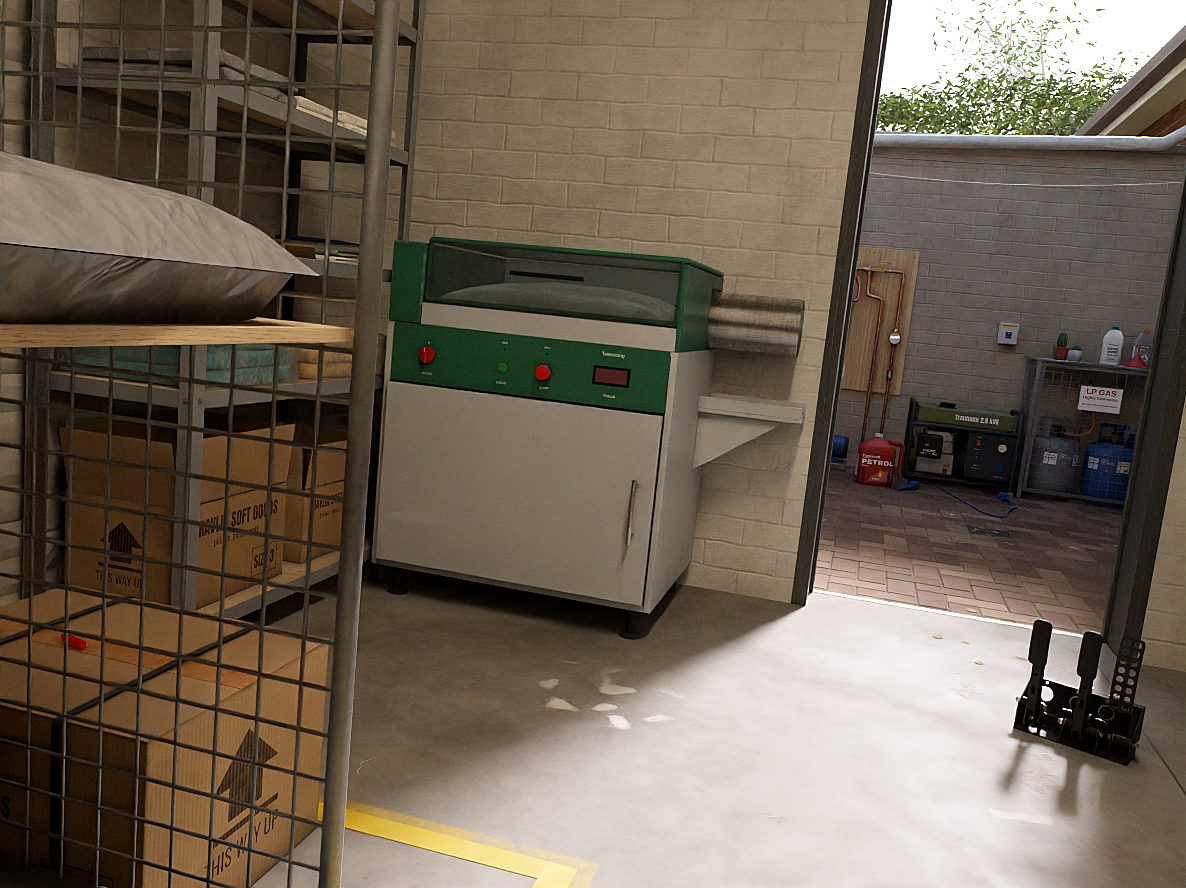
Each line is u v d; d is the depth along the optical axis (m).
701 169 3.025
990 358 6.114
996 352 6.101
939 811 1.825
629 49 3.046
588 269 3.099
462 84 3.209
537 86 3.140
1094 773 2.059
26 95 1.936
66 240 0.571
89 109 2.150
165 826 1.073
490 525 2.625
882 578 3.528
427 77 3.239
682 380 2.551
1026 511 5.294
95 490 2.107
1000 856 1.686
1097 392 5.592
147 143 2.330
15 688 1.238
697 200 3.039
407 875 1.461
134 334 0.666
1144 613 2.811
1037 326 6.020
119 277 0.630
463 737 1.932
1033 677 2.211
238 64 2.006
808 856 1.624
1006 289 6.046
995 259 6.045
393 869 1.472
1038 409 5.690
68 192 0.600
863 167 2.890
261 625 1.010
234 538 2.255
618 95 3.071
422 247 2.612
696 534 3.155
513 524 2.607
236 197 2.674
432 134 3.256
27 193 0.563
